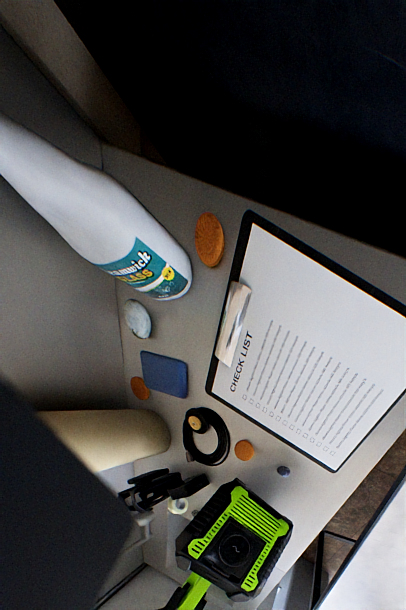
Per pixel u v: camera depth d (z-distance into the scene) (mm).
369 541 457
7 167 144
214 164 278
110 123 249
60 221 179
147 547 771
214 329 301
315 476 368
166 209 250
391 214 236
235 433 380
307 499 401
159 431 406
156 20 170
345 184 227
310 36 143
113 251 206
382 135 176
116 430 327
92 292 296
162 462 493
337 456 331
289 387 302
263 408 332
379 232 265
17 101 186
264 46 157
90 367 339
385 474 1122
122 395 413
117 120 253
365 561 491
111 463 338
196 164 291
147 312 310
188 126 244
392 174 199
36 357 277
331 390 285
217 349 298
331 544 1527
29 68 184
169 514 605
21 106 188
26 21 182
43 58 196
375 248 209
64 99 206
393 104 156
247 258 244
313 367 279
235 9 147
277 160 235
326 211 270
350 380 272
